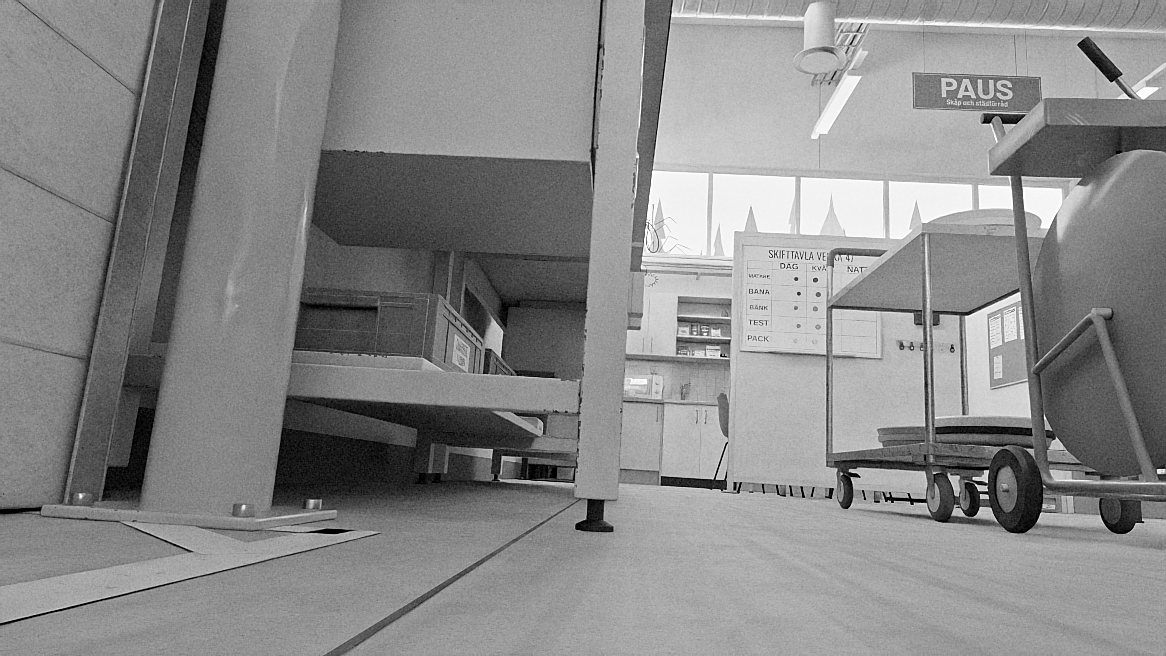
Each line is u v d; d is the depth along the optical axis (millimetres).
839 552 761
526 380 866
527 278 3175
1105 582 629
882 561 691
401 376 872
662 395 8572
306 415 1725
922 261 2026
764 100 9243
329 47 772
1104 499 1940
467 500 1402
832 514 1973
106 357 694
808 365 5266
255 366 677
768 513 1741
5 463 599
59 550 425
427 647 254
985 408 7261
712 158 9121
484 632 283
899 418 5170
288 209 714
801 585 482
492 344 4128
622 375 857
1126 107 1466
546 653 257
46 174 625
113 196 707
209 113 723
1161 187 1263
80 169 663
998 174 1708
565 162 981
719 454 7833
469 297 3453
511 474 5160
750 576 512
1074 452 1480
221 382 659
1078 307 1491
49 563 377
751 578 501
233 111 705
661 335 8381
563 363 3475
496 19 1020
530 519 967
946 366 5227
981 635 345
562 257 2716
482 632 283
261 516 623
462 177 1055
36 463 631
